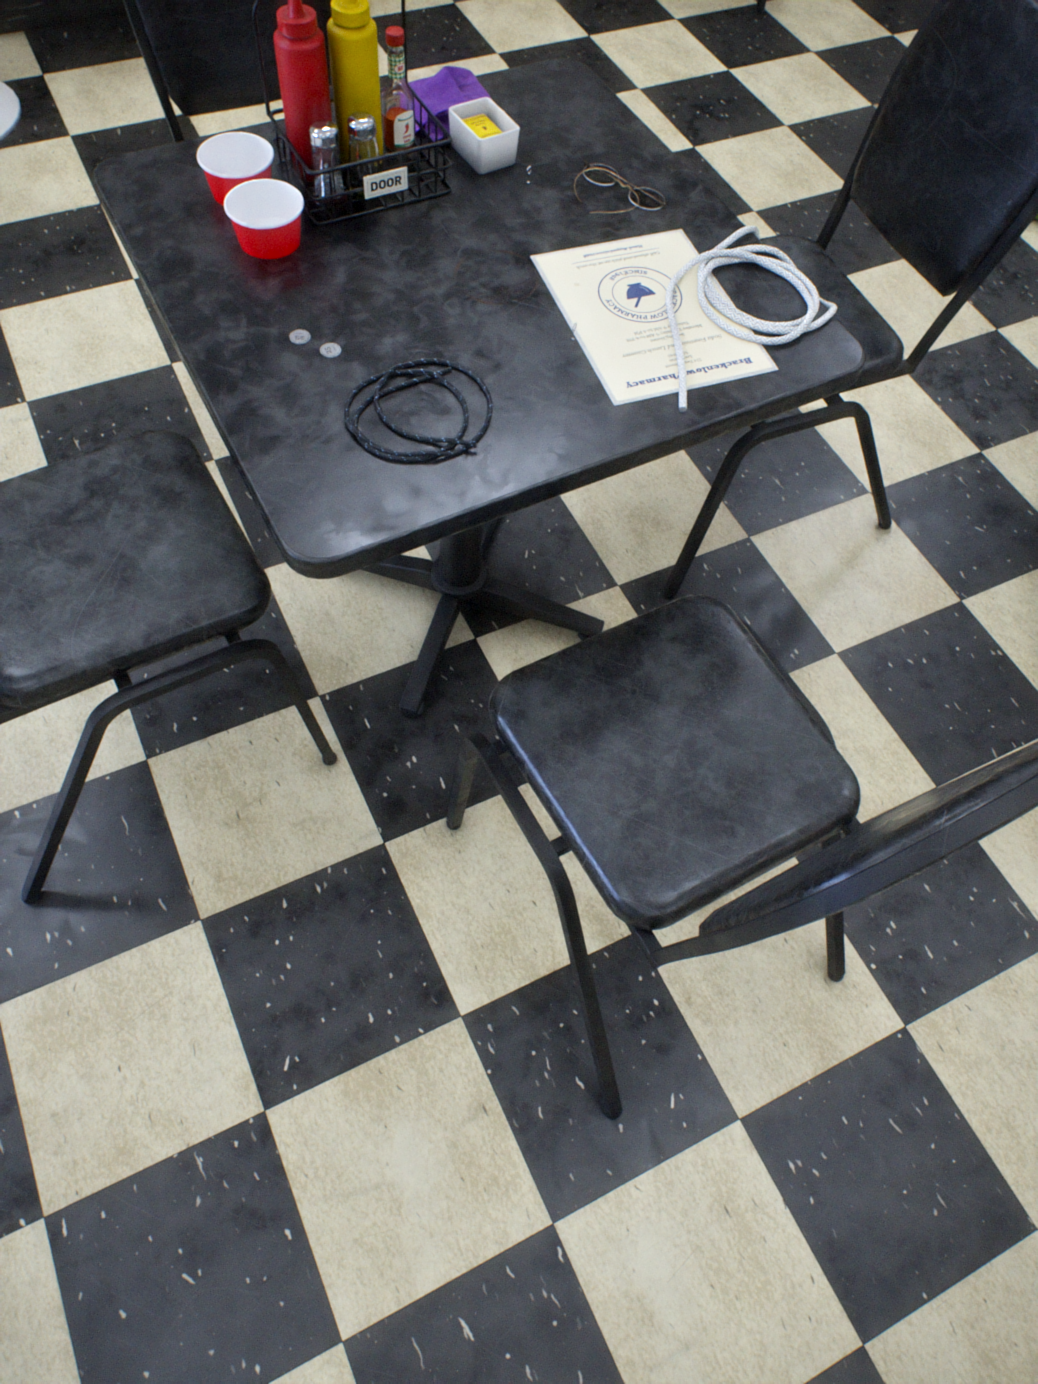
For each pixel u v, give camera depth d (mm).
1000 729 1856
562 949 1591
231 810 1677
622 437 1151
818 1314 1355
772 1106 1489
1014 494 2169
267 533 1984
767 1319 1349
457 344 1214
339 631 1876
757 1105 1489
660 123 2827
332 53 1248
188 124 2681
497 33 3023
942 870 1703
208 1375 1278
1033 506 2154
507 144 1378
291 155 1297
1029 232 2669
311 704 1791
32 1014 1490
